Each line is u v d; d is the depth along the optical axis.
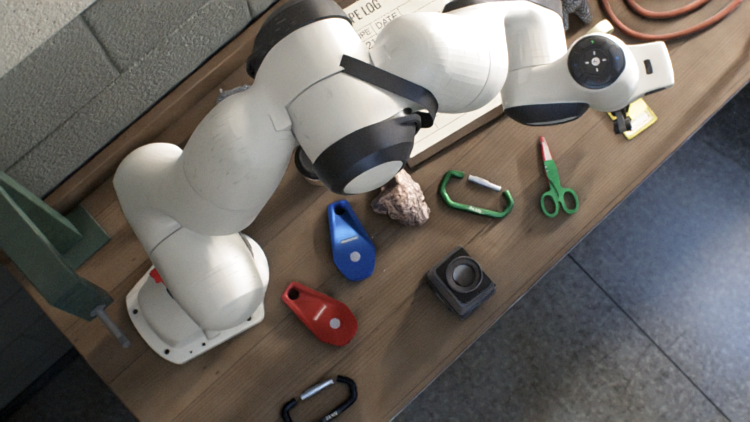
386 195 1.686
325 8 1.138
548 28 1.418
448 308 1.682
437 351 1.677
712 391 2.546
